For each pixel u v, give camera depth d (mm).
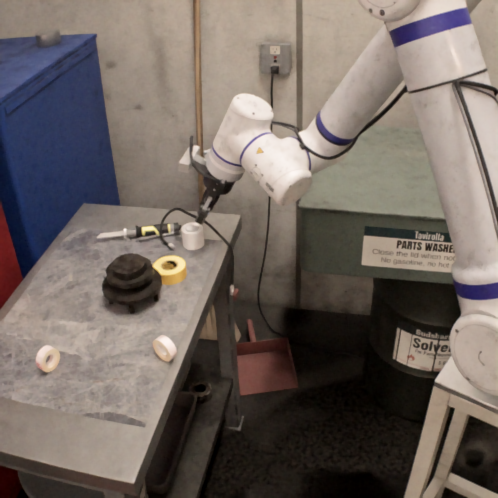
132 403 1150
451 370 1169
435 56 828
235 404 2091
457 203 891
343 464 2012
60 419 1115
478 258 898
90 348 1283
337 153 1350
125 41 2183
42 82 1776
